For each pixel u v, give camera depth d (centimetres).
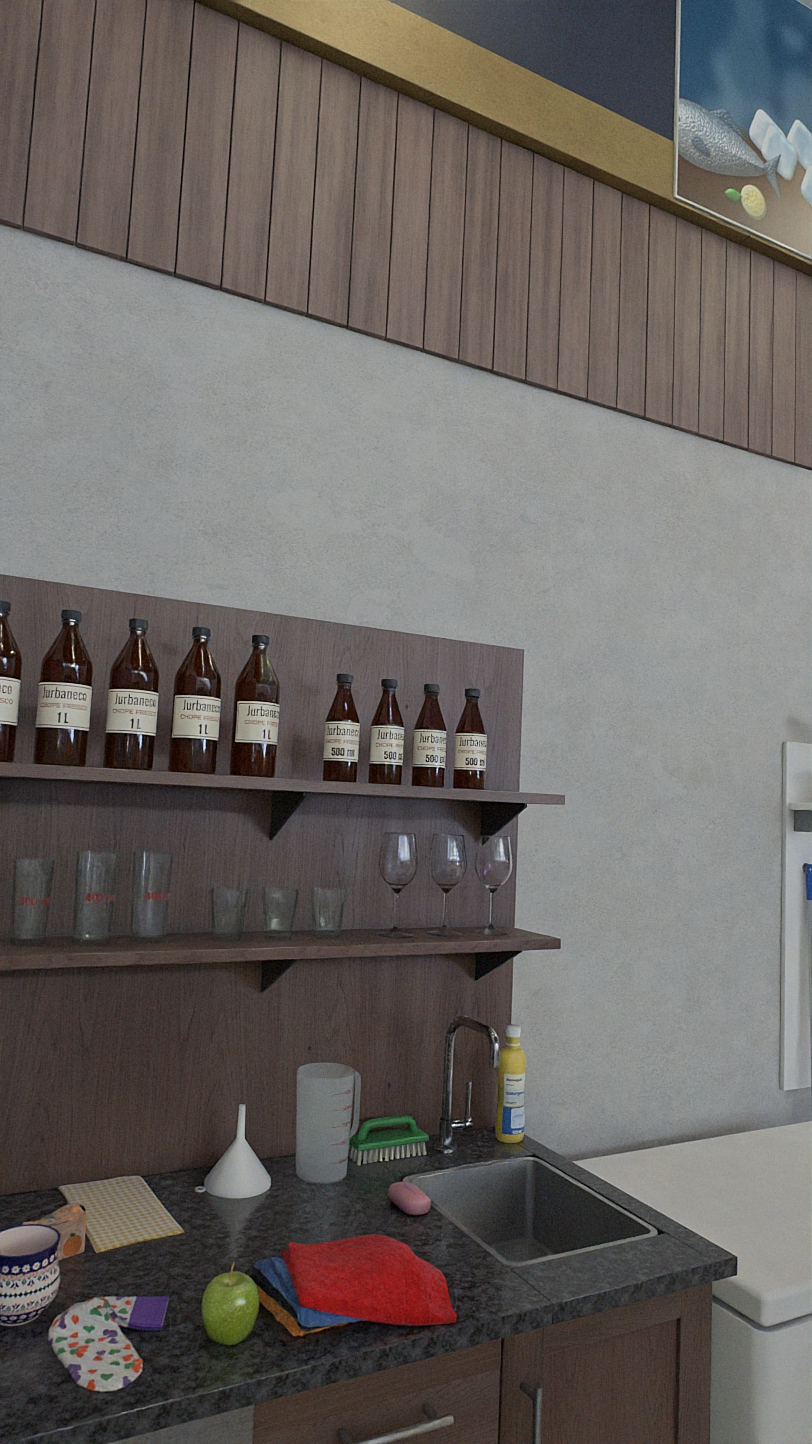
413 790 179.9
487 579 218.4
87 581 175.8
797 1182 198.3
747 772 254.5
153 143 185.2
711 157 253.4
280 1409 119.2
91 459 177.5
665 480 246.8
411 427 211.1
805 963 258.5
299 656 191.8
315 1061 188.2
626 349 240.8
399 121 212.5
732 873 249.6
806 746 264.0
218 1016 179.5
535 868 219.8
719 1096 242.6
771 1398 149.6
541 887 220.3
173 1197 162.7
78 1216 141.5
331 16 201.7
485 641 217.0
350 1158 183.9
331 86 204.7
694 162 250.2
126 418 181.1
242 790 184.4
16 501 170.8
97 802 171.4
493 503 220.5
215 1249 144.7
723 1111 243.0
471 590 216.1
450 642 209.1
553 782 223.8
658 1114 232.7
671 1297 150.1
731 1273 149.6
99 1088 168.6
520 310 225.5
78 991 167.9
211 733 168.3
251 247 193.6
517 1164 187.9
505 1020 209.9
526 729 221.0
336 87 205.3
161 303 185.8
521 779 219.5
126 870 173.1
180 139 187.9
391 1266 130.0
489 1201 184.3
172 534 184.0
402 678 202.8
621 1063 228.3
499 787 212.9
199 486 187.1
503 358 222.2
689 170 249.1
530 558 224.6
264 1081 183.0
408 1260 132.3
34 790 166.5
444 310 215.1
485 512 219.2
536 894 219.5
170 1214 156.1
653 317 245.8
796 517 270.1
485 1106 206.1
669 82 249.4
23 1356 115.2
